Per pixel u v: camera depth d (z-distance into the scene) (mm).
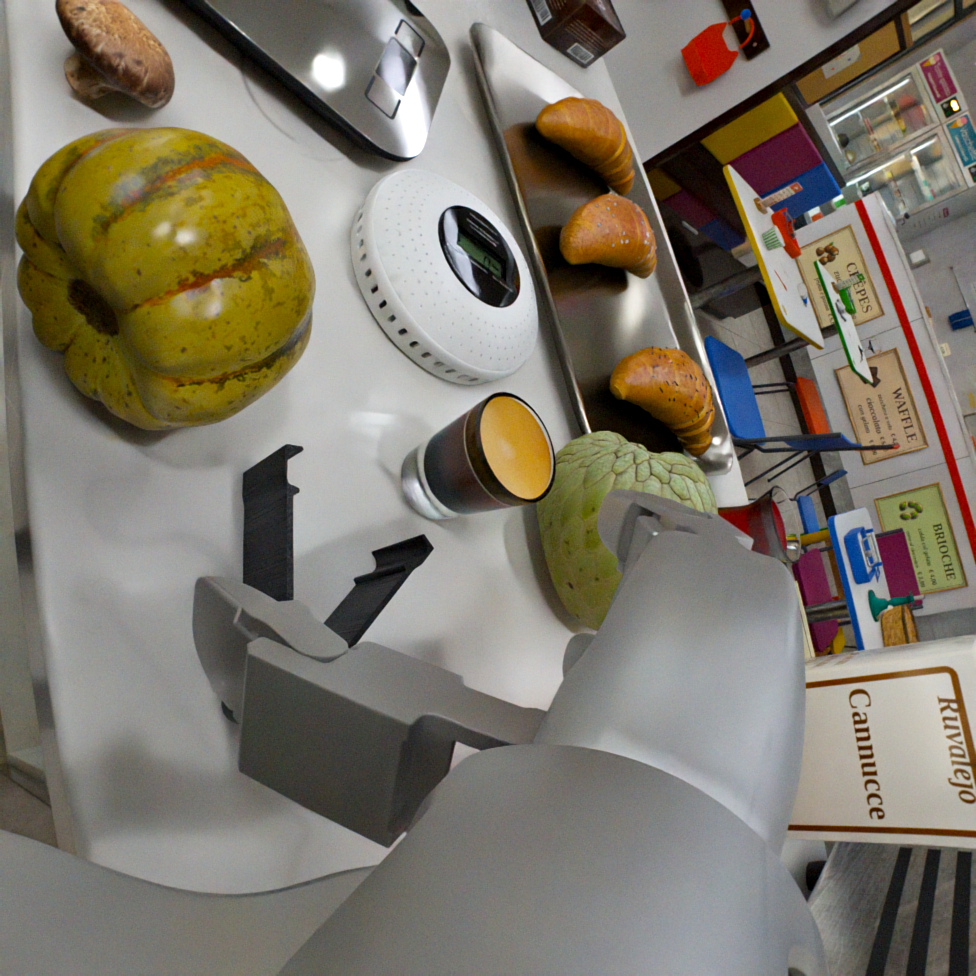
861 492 4275
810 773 298
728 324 3908
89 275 153
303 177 305
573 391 409
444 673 115
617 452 322
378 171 349
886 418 4132
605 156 526
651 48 2030
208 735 204
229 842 198
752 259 3142
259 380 189
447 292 309
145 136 151
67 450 194
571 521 315
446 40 452
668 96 2002
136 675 192
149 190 147
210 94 274
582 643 226
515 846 51
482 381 349
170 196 148
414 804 104
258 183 170
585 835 52
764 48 1758
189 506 222
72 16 200
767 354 3312
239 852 199
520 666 326
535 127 510
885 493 4160
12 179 204
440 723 100
